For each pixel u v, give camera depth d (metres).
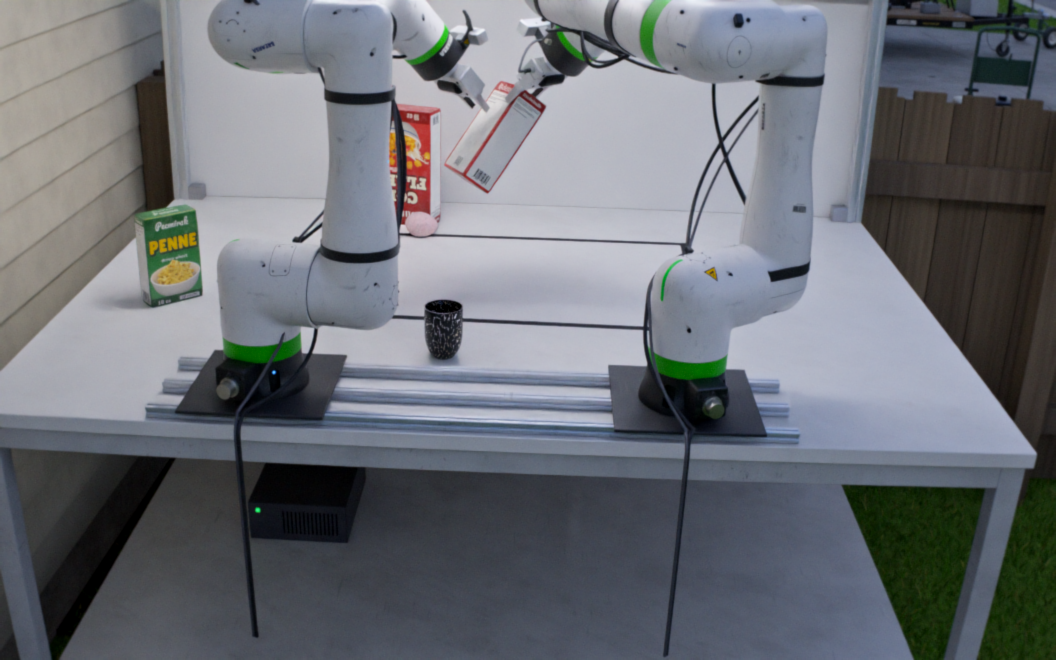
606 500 2.998
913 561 3.166
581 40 2.055
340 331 2.278
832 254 2.777
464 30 2.266
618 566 2.723
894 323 2.380
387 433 1.900
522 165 3.042
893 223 3.255
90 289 2.460
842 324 2.369
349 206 1.786
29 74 2.507
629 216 3.013
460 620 2.521
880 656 2.414
